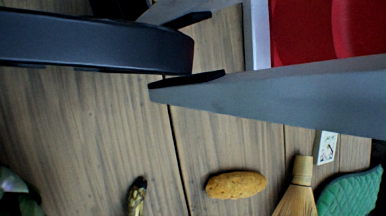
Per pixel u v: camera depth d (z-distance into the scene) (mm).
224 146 264
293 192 309
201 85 68
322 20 208
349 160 458
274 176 321
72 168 174
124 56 54
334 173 425
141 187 200
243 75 66
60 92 164
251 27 248
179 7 64
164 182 225
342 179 411
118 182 198
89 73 176
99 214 190
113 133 192
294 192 317
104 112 186
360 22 200
